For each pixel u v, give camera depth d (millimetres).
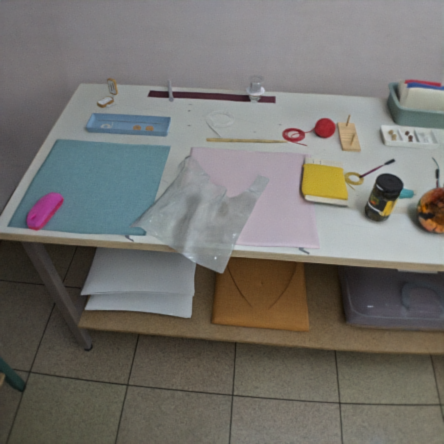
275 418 1574
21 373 1684
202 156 1321
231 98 1558
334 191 1174
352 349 1519
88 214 1146
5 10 1544
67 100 1854
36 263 1273
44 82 1791
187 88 1609
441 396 1607
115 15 1543
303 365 1720
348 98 1561
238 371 1704
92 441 1507
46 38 1632
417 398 1608
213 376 1689
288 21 1504
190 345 1782
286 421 1565
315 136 1396
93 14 1545
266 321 1556
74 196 1195
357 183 1233
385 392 1633
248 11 1491
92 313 1622
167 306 1553
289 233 1092
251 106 1522
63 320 1862
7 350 1754
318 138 1388
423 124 1421
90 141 1374
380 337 1550
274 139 1385
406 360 1725
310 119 1465
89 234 1099
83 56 1683
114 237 1092
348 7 1440
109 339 1800
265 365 1721
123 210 1155
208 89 1604
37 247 1223
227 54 1624
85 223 1123
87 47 1652
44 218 1108
